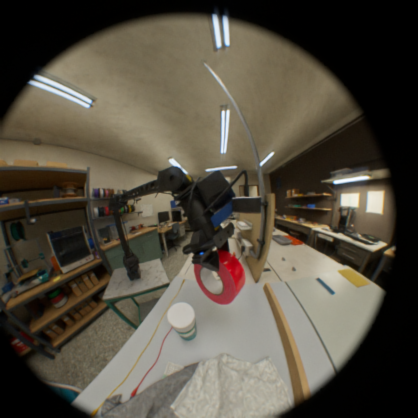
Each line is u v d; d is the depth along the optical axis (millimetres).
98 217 915
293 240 478
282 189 1686
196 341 121
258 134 770
